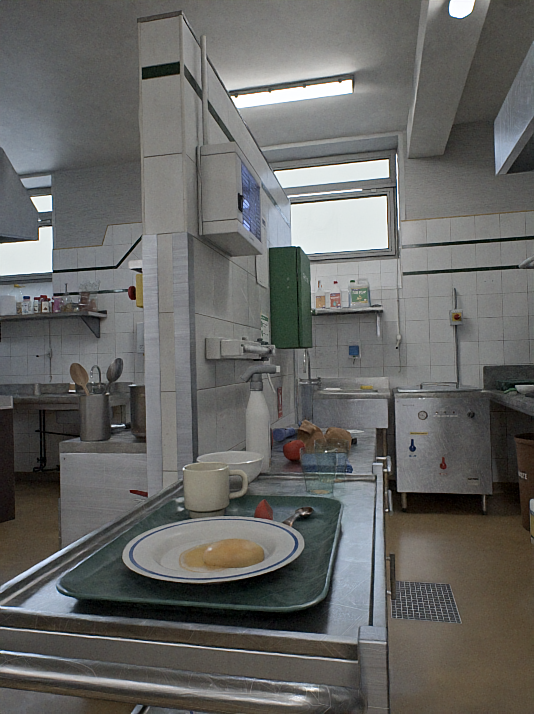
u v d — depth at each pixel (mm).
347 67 3540
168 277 1294
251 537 714
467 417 3737
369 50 3352
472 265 4397
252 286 1939
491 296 4363
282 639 457
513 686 1793
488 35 3228
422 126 3896
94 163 5094
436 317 4456
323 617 514
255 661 465
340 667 449
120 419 5083
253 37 3186
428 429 3794
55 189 5261
